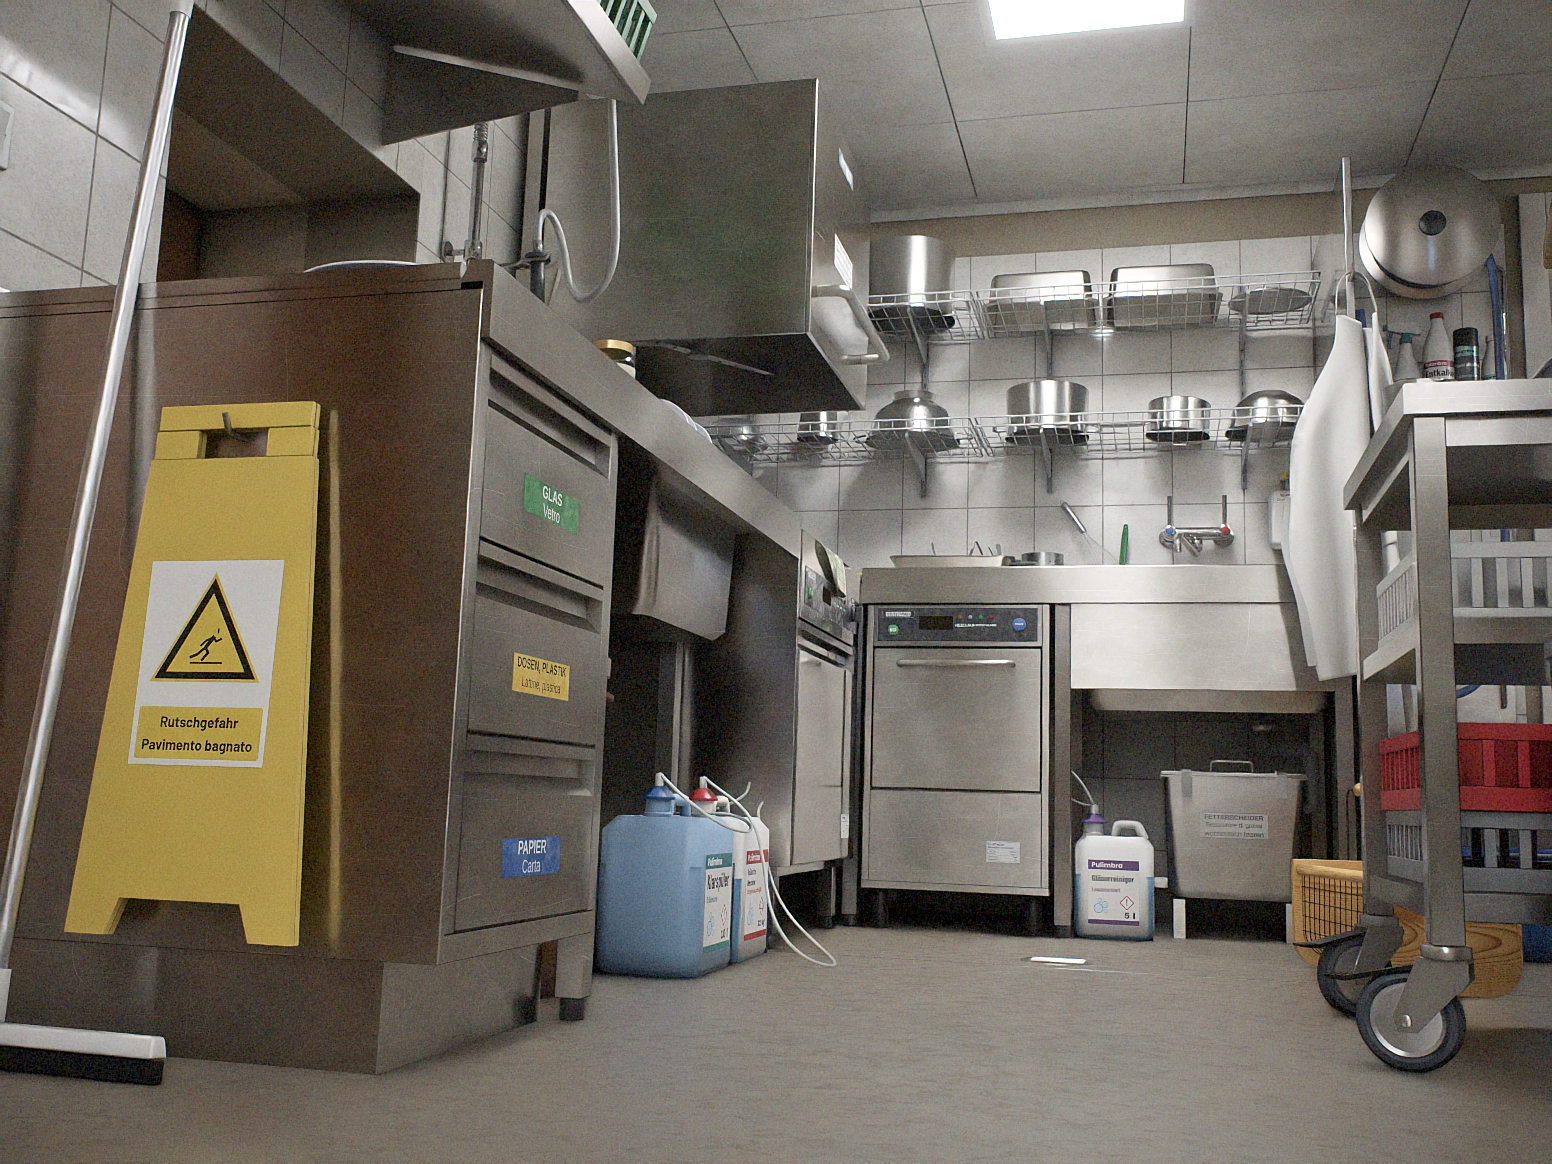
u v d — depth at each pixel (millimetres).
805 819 3097
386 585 1617
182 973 1622
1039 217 4490
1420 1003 1769
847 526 4482
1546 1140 1410
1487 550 1955
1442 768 1795
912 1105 1478
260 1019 1590
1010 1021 2086
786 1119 1394
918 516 4431
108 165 2065
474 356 1634
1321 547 3344
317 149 2759
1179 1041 1952
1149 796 4136
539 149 3399
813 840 3169
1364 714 2347
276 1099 1409
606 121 3357
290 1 2505
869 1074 1641
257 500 1639
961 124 4035
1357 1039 2022
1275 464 4193
